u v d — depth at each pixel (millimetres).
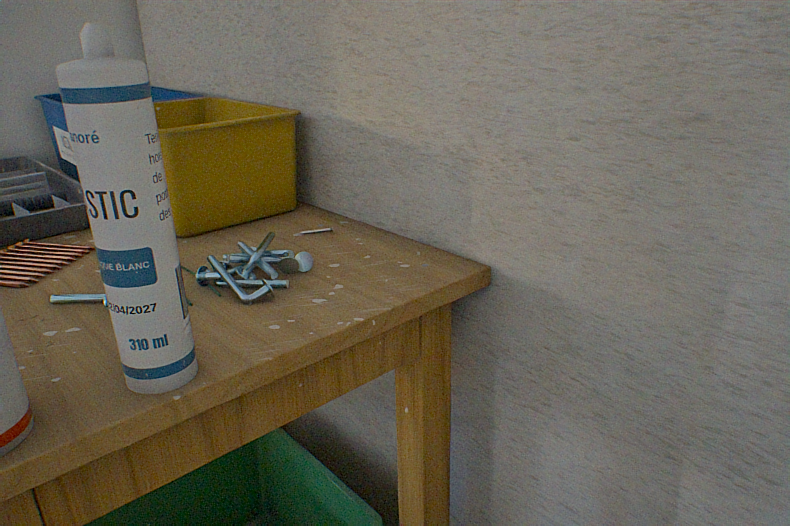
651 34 440
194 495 924
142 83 359
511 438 667
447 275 595
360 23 670
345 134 744
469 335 674
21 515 393
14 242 705
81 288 588
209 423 474
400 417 686
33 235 716
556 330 579
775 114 395
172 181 683
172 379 419
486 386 675
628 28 451
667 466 528
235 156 723
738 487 483
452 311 684
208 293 570
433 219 667
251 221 772
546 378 605
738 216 429
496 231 603
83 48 350
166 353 410
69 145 945
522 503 683
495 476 705
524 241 579
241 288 552
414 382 647
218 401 436
